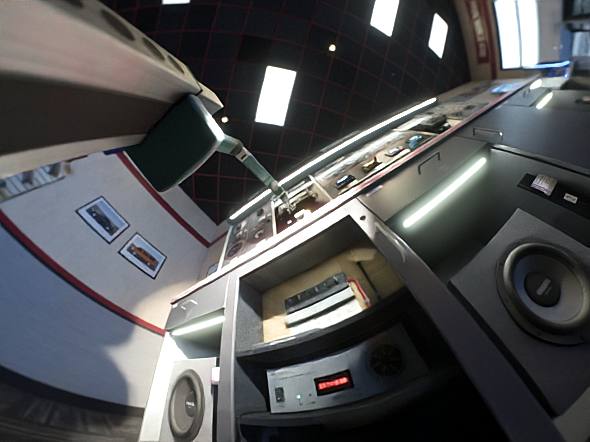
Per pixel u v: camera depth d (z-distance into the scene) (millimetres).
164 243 1975
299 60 2064
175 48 1419
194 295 681
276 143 2927
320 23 1633
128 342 802
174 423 227
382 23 1602
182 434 187
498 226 411
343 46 1946
